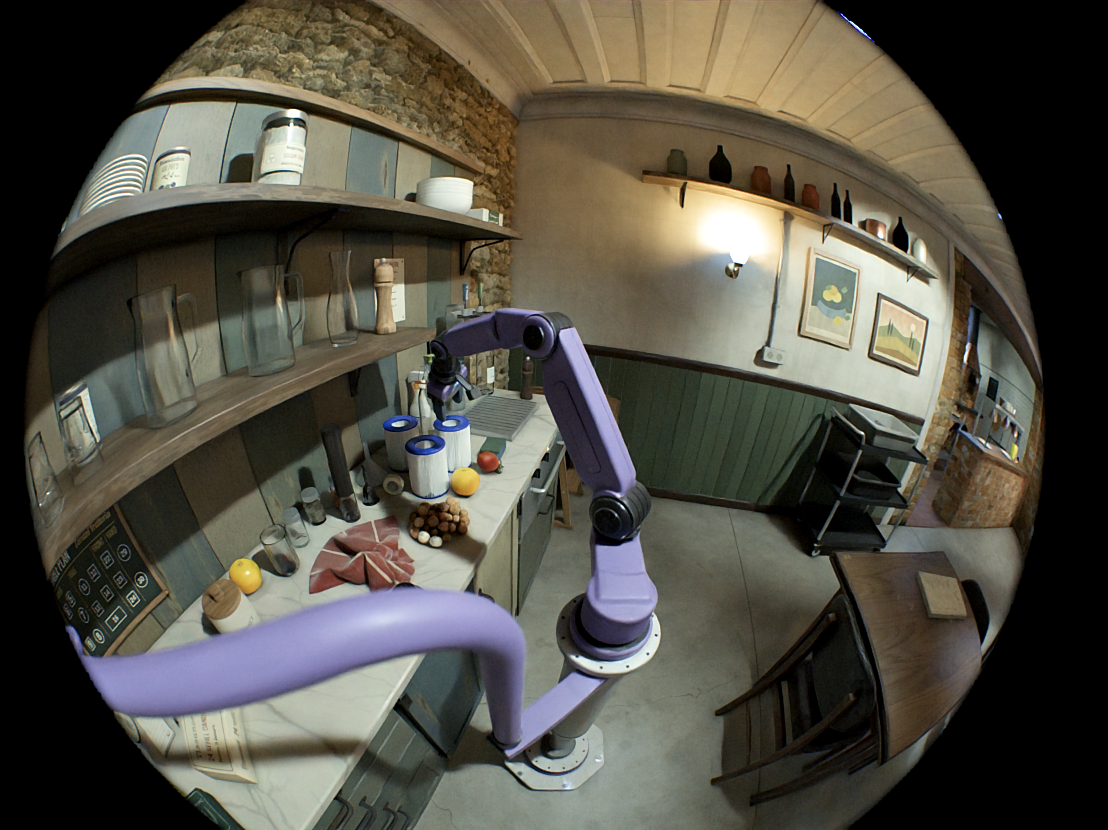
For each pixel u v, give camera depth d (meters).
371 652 0.104
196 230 0.310
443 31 0.700
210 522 0.490
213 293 0.436
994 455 1.000
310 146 0.517
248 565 0.496
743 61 0.686
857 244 1.299
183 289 0.363
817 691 0.514
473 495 0.908
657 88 1.176
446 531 0.746
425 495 0.878
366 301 0.904
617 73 1.125
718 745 0.802
